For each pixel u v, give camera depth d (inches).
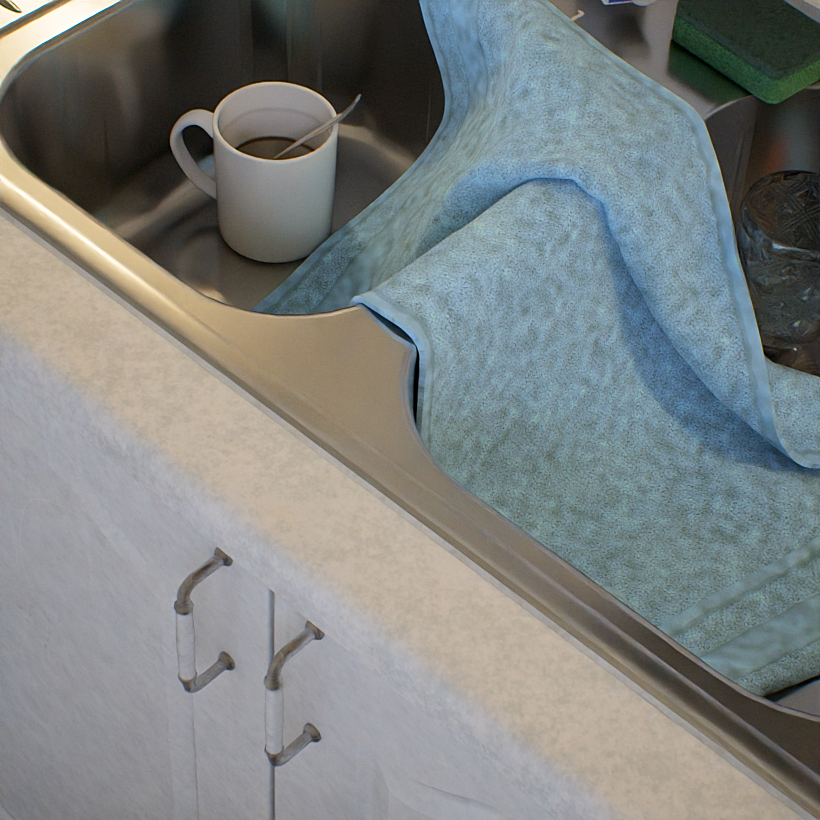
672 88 48.21
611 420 48.20
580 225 45.01
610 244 46.27
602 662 36.67
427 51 52.84
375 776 43.21
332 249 52.03
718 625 45.53
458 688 36.22
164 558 44.51
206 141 54.22
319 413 40.39
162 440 39.88
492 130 48.24
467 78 51.63
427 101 53.79
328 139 50.17
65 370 41.05
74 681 52.72
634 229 45.60
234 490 39.09
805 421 48.73
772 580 46.50
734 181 50.07
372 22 53.63
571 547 47.04
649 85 47.94
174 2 50.70
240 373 41.01
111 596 47.84
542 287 44.75
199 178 52.65
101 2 49.40
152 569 45.70
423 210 50.41
